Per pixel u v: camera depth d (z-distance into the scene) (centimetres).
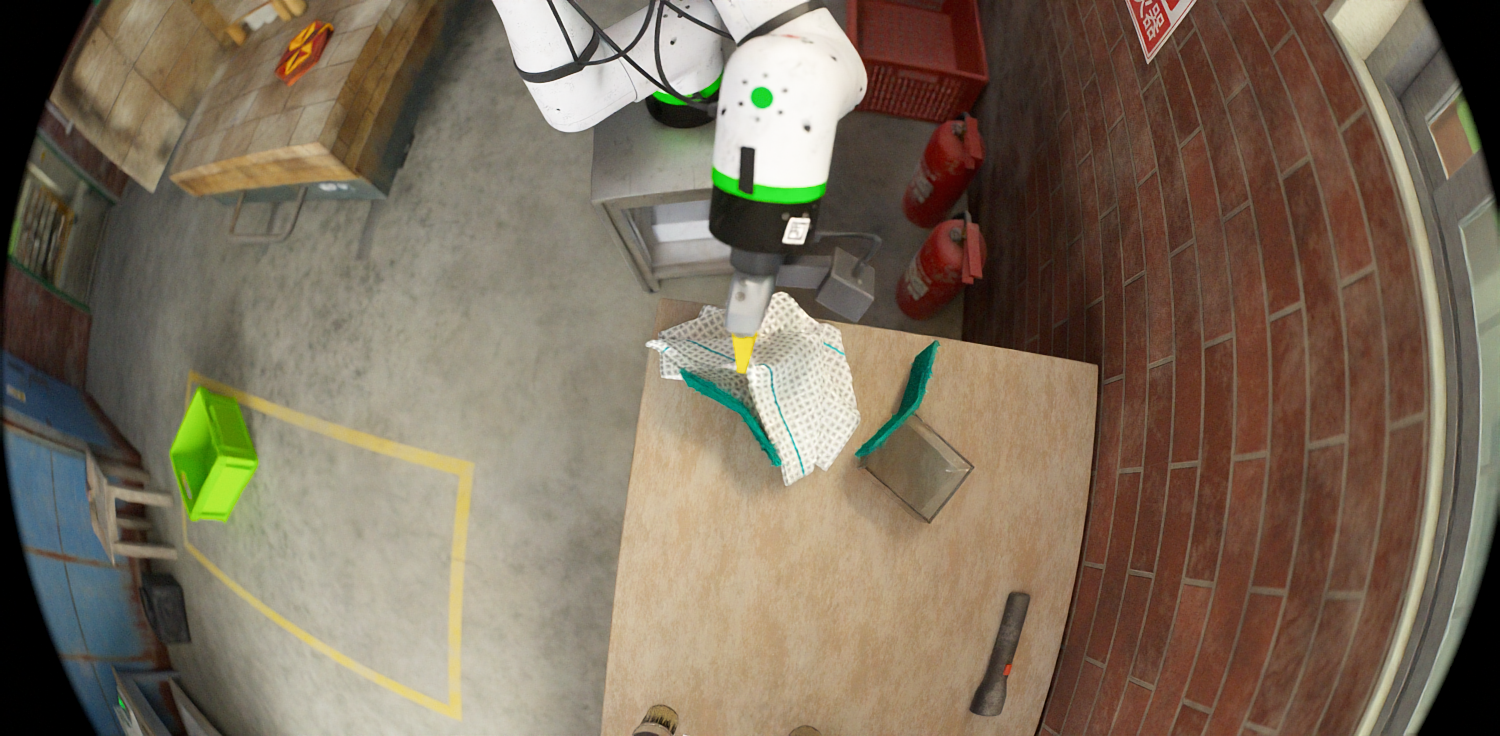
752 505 75.3
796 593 73.3
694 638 72.3
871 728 69.7
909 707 70.2
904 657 71.6
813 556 74.1
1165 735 40.2
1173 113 58.0
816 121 49.7
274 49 110.6
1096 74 80.6
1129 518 64.2
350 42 107.6
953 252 120.3
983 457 76.1
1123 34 68.6
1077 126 90.2
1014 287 120.6
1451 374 11.7
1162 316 63.0
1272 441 38.3
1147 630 52.7
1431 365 13.5
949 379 77.9
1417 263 15.1
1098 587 67.5
